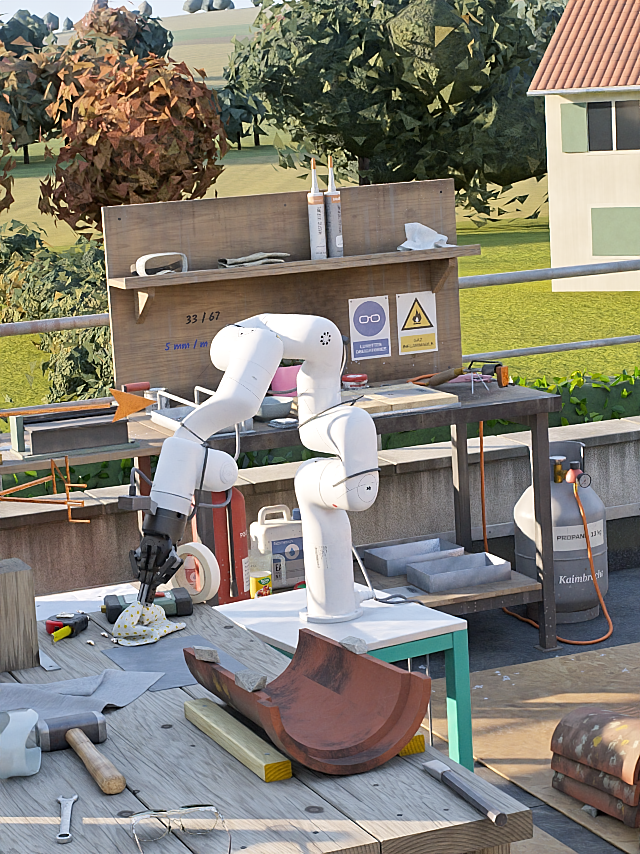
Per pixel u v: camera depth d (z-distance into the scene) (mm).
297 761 2846
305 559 4047
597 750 4963
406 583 6474
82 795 2863
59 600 3946
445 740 5617
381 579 6542
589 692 5951
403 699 2948
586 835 4892
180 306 6467
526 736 5598
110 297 6375
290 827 2696
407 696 2948
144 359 6446
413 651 3927
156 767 2961
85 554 6586
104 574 6620
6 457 5782
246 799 2809
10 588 3470
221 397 3787
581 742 5042
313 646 3230
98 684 3351
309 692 3166
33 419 5791
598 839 4863
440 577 6349
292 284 6603
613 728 4975
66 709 3247
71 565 6573
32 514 6485
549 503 6352
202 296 6491
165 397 6359
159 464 3686
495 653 6427
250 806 2782
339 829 2679
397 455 7087
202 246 6468
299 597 4230
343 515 4043
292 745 2836
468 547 6903
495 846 2740
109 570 6625
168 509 3654
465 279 7246
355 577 6587
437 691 6043
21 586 3477
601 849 4801
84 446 5780
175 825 2727
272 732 2835
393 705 2953
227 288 6520
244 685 2920
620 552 7355
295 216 6575
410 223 6732
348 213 6644
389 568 6564
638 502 7361
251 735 2994
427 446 7221
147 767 2963
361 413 3939
